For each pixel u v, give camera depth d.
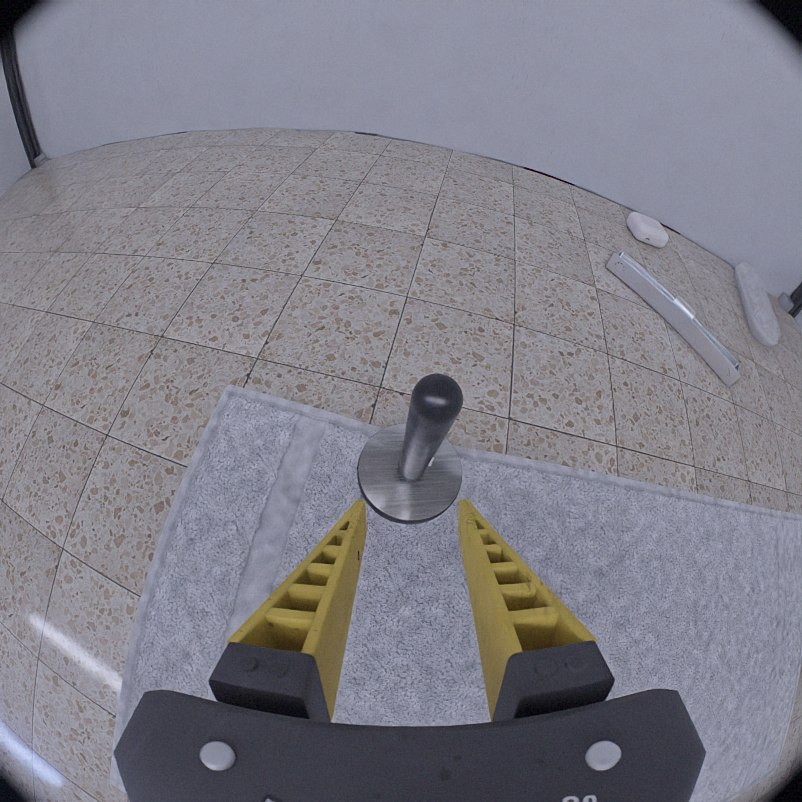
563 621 0.074
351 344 0.302
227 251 0.348
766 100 0.227
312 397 0.275
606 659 0.194
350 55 0.405
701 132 0.347
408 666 0.190
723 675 0.178
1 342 0.266
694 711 0.164
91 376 0.262
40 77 0.320
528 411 0.289
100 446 0.234
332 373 0.287
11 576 0.166
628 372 0.323
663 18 0.215
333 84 0.451
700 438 0.297
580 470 0.263
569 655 0.061
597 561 0.230
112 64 0.363
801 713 0.130
